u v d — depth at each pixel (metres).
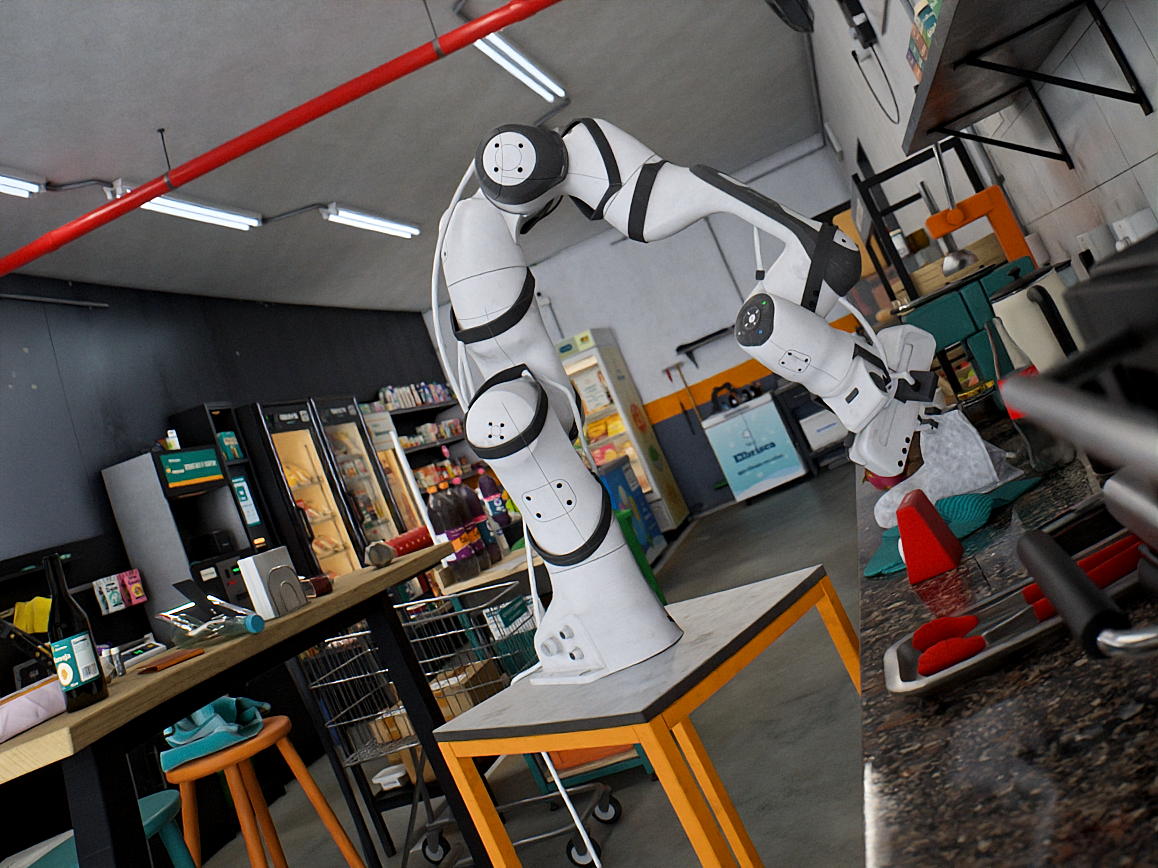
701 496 8.785
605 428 8.339
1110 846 0.356
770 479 8.262
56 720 1.058
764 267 9.382
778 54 6.573
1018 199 2.305
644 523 7.092
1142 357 0.290
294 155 4.565
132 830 1.098
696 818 0.816
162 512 4.113
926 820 0.447
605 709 0.899
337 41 3.742
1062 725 0.490
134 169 3.897
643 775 2.717
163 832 1.573
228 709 1.969
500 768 3.215
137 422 4.698
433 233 6.981
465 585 2.888
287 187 4.905
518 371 1.223
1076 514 0.617
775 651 3.645
